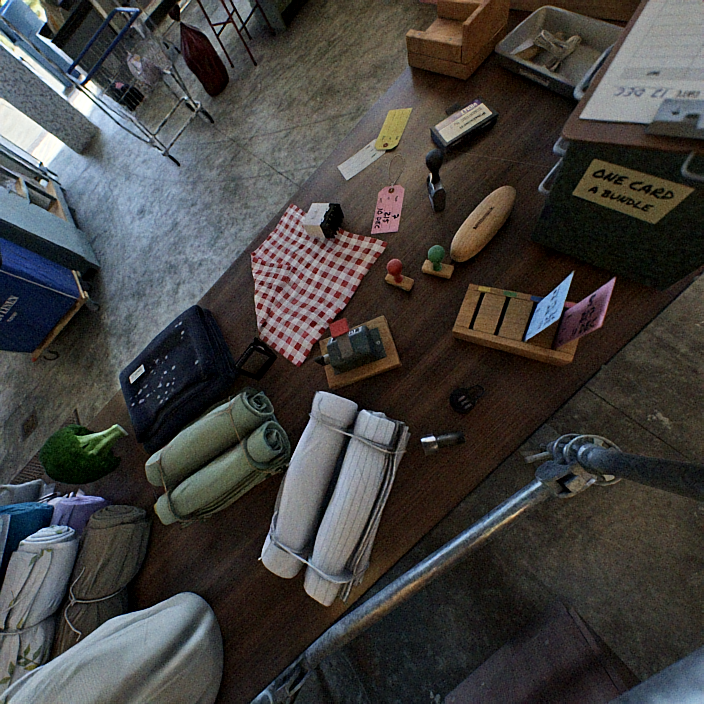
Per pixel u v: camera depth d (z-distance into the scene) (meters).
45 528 0.517
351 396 0.488
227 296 0.672
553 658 0.707
